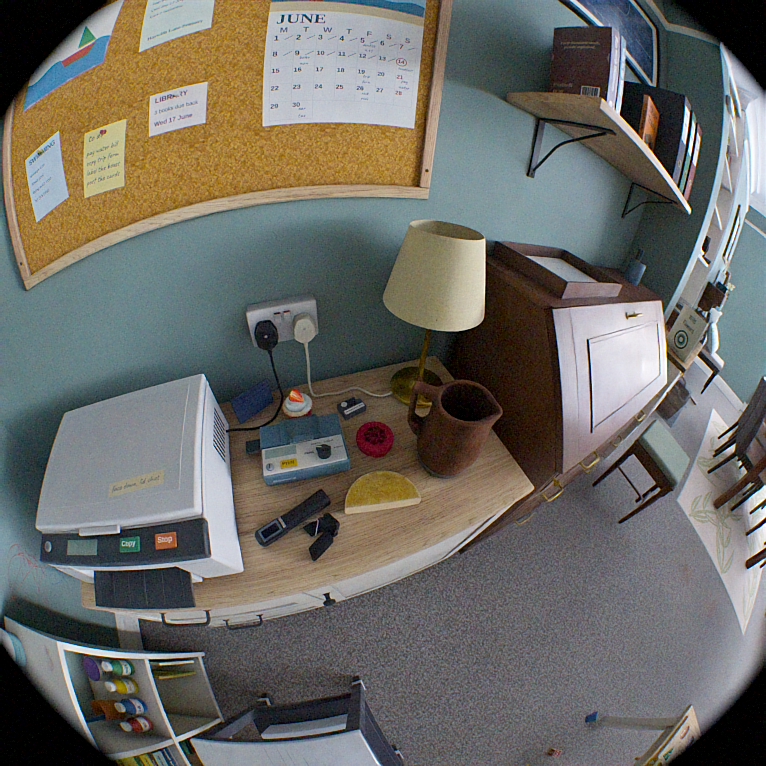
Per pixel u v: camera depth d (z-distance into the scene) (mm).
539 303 498
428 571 991
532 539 1094
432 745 413
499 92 364
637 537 1033
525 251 687
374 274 590
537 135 453
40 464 397
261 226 424
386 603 883
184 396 408
